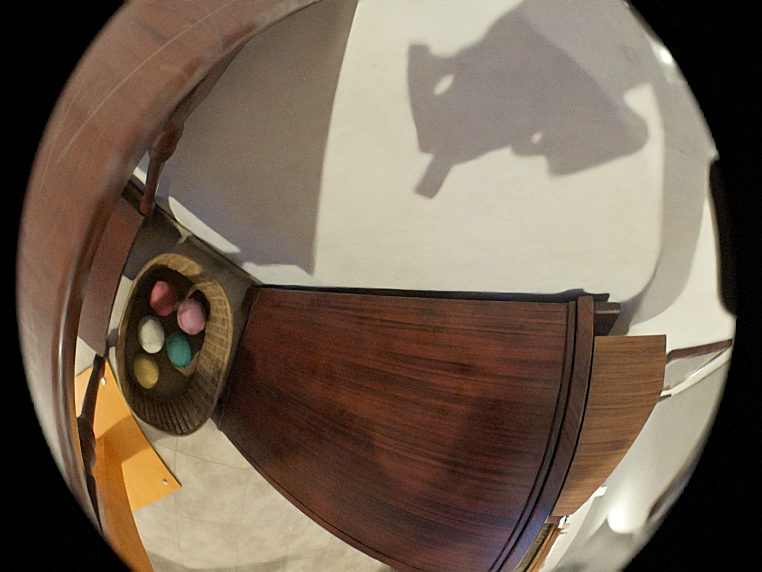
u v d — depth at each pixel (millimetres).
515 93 129
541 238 244
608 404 204
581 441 209
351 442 382
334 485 358
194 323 574
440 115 171
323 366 482
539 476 212
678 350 248
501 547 182
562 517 1695
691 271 110
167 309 515
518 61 106
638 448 1046
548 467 211
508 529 195
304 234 409
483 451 276
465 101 152
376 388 404
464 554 203
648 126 68
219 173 313
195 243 622
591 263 236
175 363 532
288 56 146
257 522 700
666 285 171
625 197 140
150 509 323
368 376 421
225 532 562
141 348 487
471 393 322
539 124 140
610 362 226
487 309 359
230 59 116
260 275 705
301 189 306
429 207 270
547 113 129
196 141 255
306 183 293
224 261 674
